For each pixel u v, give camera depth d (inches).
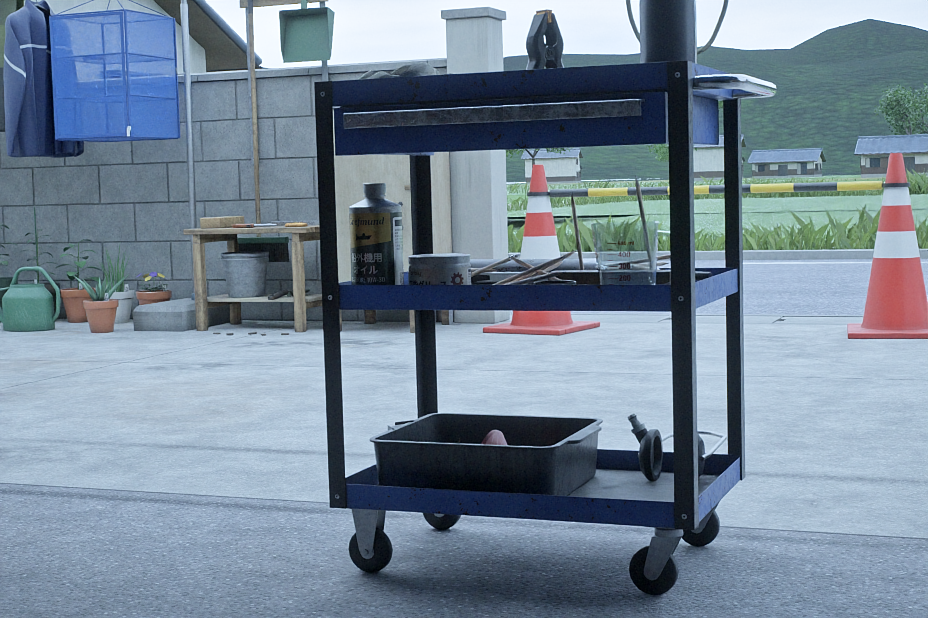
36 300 269.62
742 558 96.31
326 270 92.88
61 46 278.71
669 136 84.04
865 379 177.35
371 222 92.90
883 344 212.48
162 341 245.73
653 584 88.13
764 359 199.20
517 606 86.90
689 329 84.62
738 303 98.08
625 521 87.22
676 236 84.41
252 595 90.87
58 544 105.52
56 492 123.92
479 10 255.17
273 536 106.08
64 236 293.96
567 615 84.83
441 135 89.10
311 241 273.69
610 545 100.71
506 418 103.69
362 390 180.24
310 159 272.20
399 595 89.94
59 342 248.93
